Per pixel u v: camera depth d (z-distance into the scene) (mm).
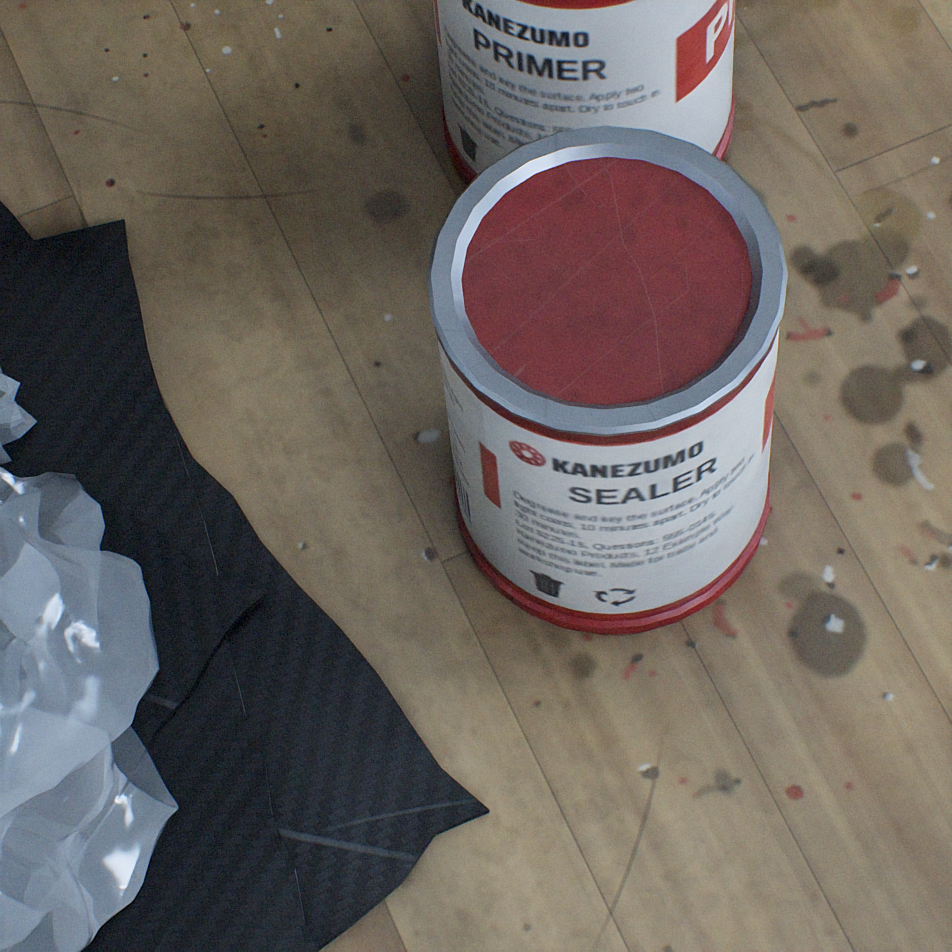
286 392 625
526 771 577
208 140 660
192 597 595
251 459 617
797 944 555
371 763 578
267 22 676
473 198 528
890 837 564
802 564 595
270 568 602
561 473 523
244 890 564
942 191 639
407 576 601
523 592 588
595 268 521
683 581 575
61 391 625
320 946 560
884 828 565
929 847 563
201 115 664
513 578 584
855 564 595
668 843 567
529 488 536
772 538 599
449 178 650
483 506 564
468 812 571
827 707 579
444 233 525
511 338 515
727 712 580
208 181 654
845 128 649
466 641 592
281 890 564
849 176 643
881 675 582
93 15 681
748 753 575
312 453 617
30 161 661
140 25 678
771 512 602
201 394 626
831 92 655
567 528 546
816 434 611
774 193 642
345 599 599
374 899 563
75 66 674
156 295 640
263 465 616
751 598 592
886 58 658
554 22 564
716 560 576
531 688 586
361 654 590
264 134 660
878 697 579
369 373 626
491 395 508
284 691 587
